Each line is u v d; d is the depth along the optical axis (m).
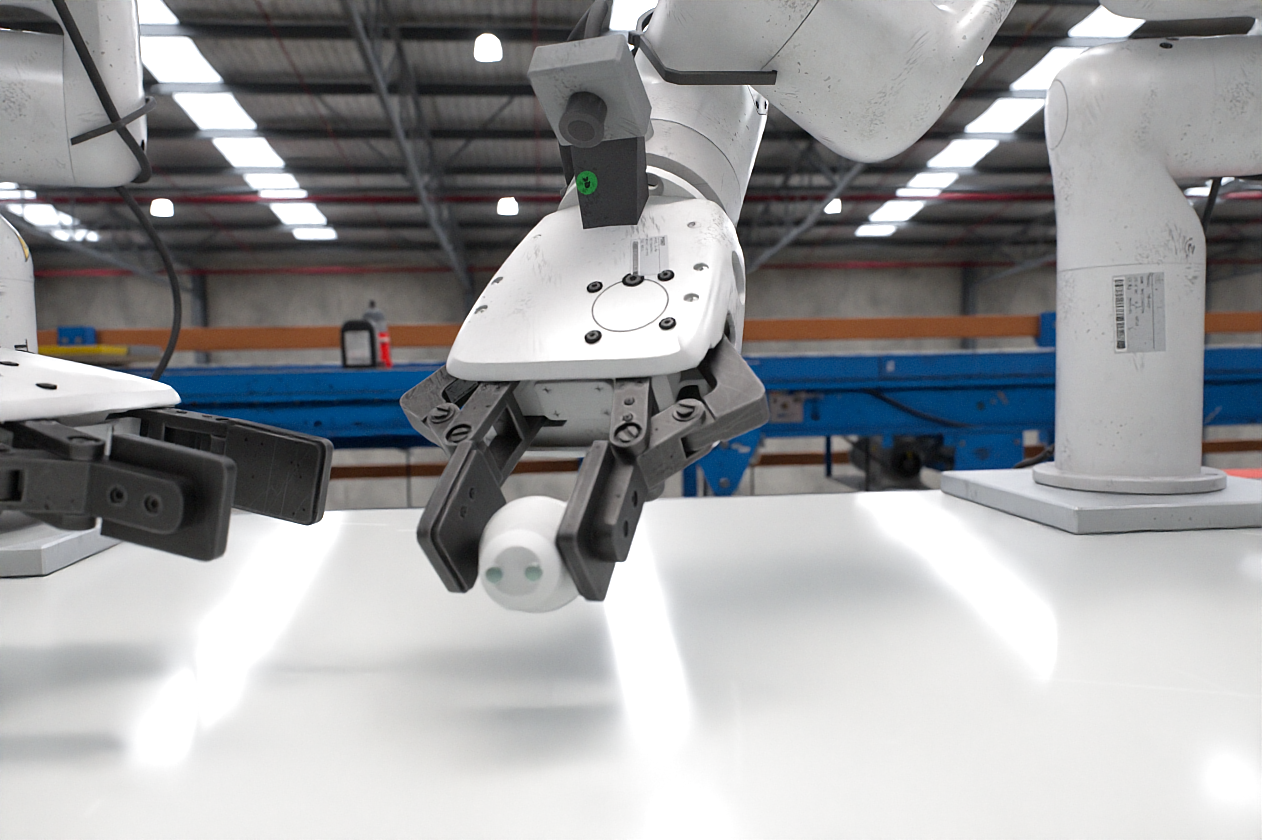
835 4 0.387
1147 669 0.335
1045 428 2.748
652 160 0.382
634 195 0.362
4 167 0.589
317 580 0.500
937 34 0.401
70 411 0.308
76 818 0.238
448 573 0.294
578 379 0.330
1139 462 0.643
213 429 0.346
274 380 2.016
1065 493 0.642
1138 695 0.309
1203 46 0.631
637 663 0.352
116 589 0.488
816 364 2.667
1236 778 0.248
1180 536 0.574
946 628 0.390
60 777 0.263
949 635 0.380
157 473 0.282
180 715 0.308
